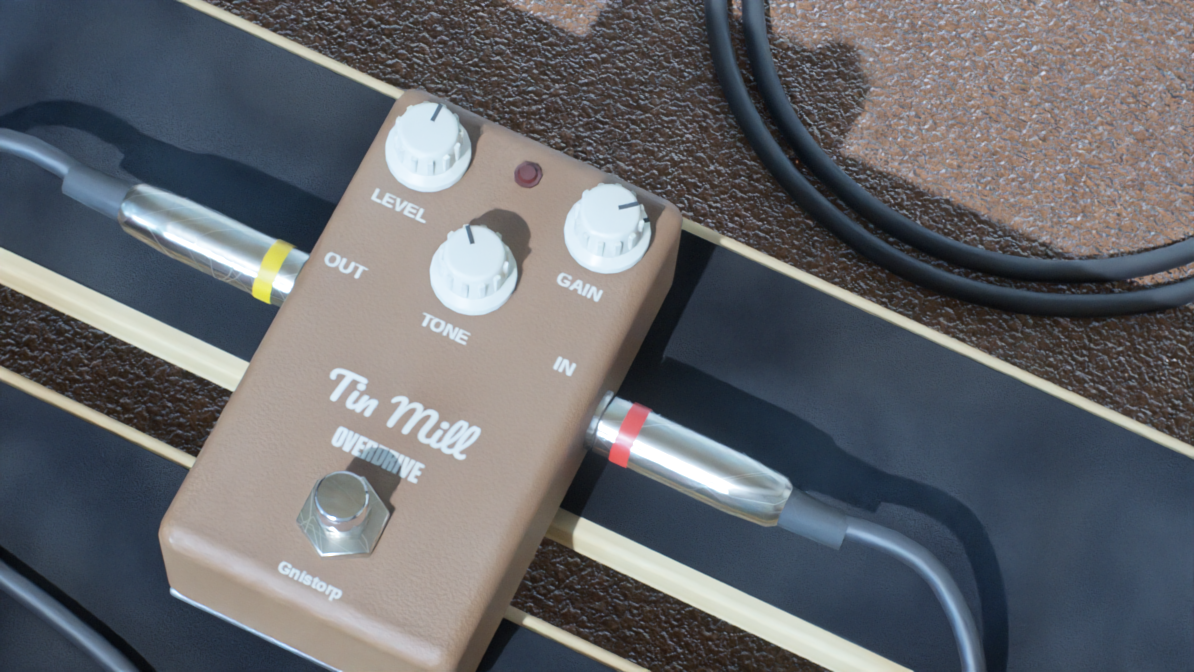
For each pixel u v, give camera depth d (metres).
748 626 0.739
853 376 0.754
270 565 0.684
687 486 0.713
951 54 0.885
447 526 0.689
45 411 0.741
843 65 0.879
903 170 0.865
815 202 0.851
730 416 0.749
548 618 0.792
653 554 0.737
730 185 0.857
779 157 0.857
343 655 0.699
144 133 0.768
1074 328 0.847
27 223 0.758
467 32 0.872
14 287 0.763
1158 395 0.840
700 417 0.748
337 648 0.696
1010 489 0.745
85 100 0.771
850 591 0.734
